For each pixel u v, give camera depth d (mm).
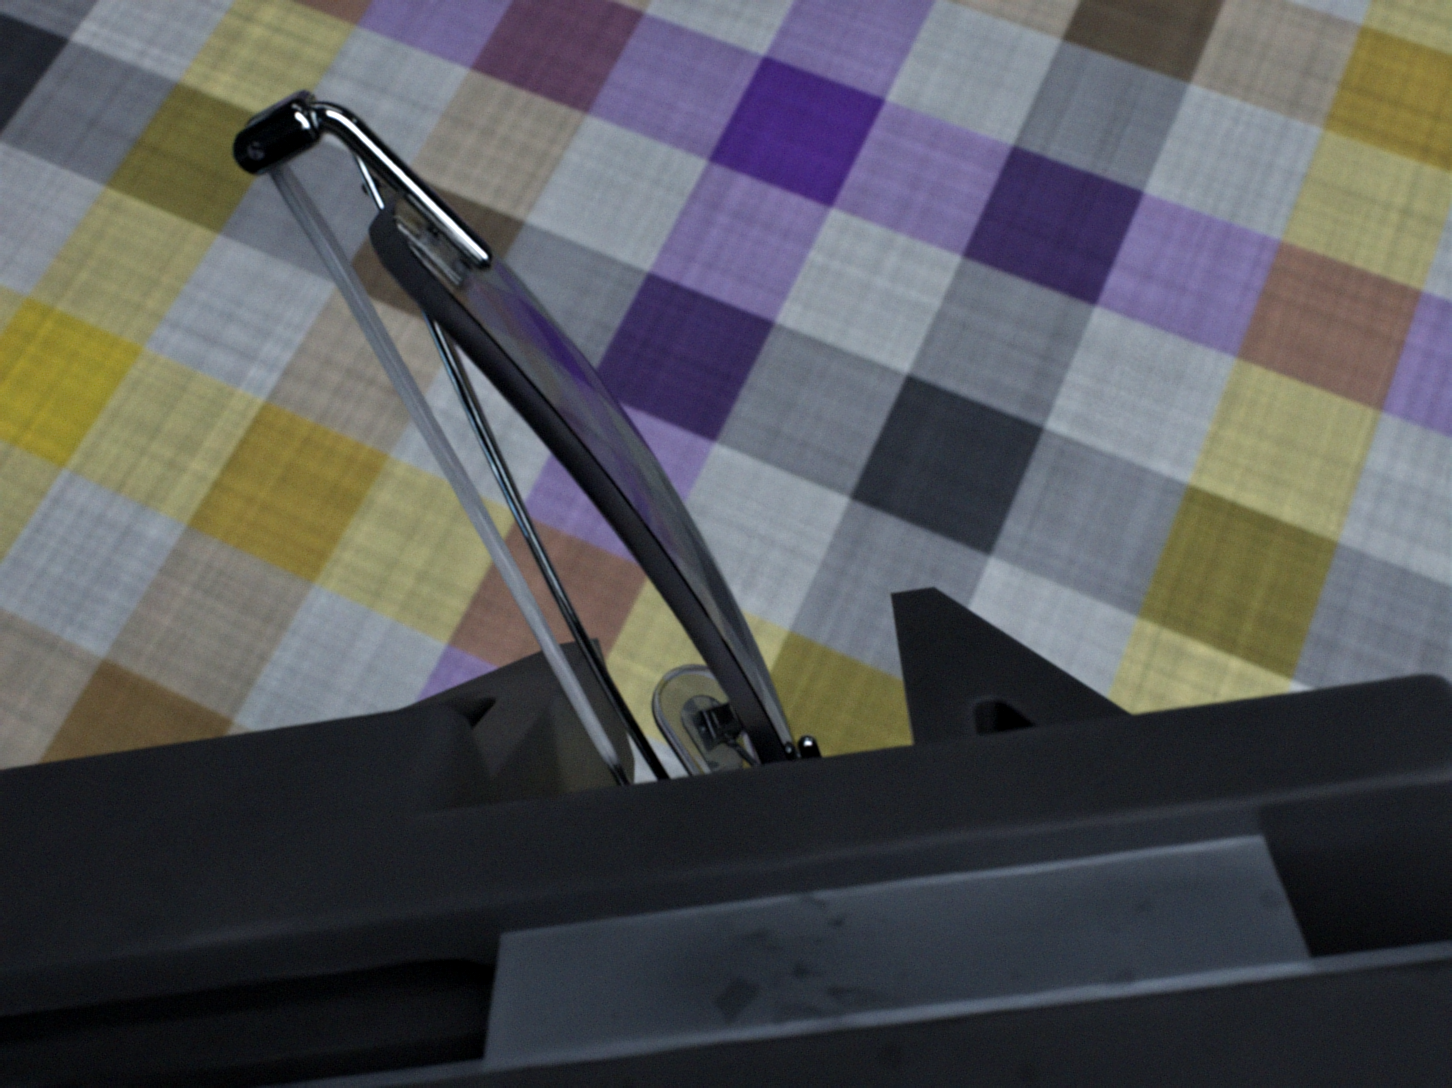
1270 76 375
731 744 122
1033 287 355
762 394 347
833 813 77
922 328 352
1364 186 362
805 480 339
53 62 389
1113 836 74
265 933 77
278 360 355
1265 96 373
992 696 118
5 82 387
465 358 353
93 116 383
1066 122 372
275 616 331
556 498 339
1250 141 368
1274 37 379
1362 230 358
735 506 337
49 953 79
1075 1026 65
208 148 378
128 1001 86
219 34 391
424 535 337
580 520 337
